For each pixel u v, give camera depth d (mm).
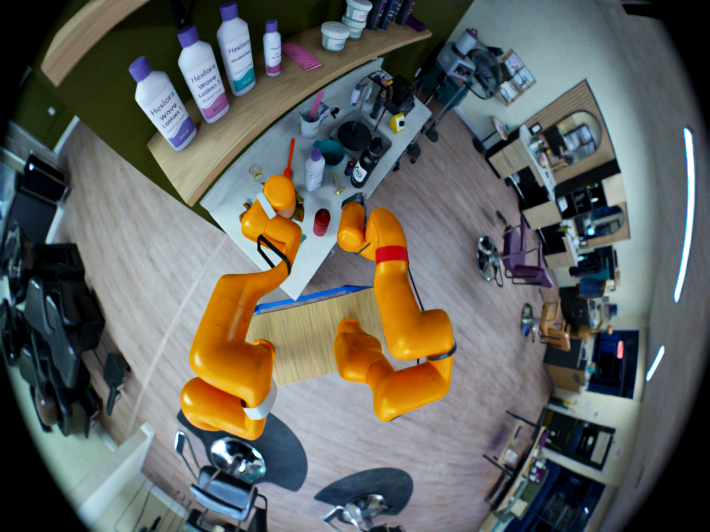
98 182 848
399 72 1469
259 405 209
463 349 1901
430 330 303
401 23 557
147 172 271
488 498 1678
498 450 1893
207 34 197
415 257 1877
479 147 2638
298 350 778
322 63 392
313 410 1348
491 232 2360
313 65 381
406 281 378
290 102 354
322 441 1303
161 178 325
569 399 2174
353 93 820
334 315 853
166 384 951
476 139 2668
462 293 2005
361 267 1692
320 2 344
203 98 225
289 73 358
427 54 1680
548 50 952
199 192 277
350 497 1204
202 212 583
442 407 1706
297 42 385
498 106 2062
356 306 891
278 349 752
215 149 284
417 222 1953
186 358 1086
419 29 592
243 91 308
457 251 2073
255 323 741
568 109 1227
